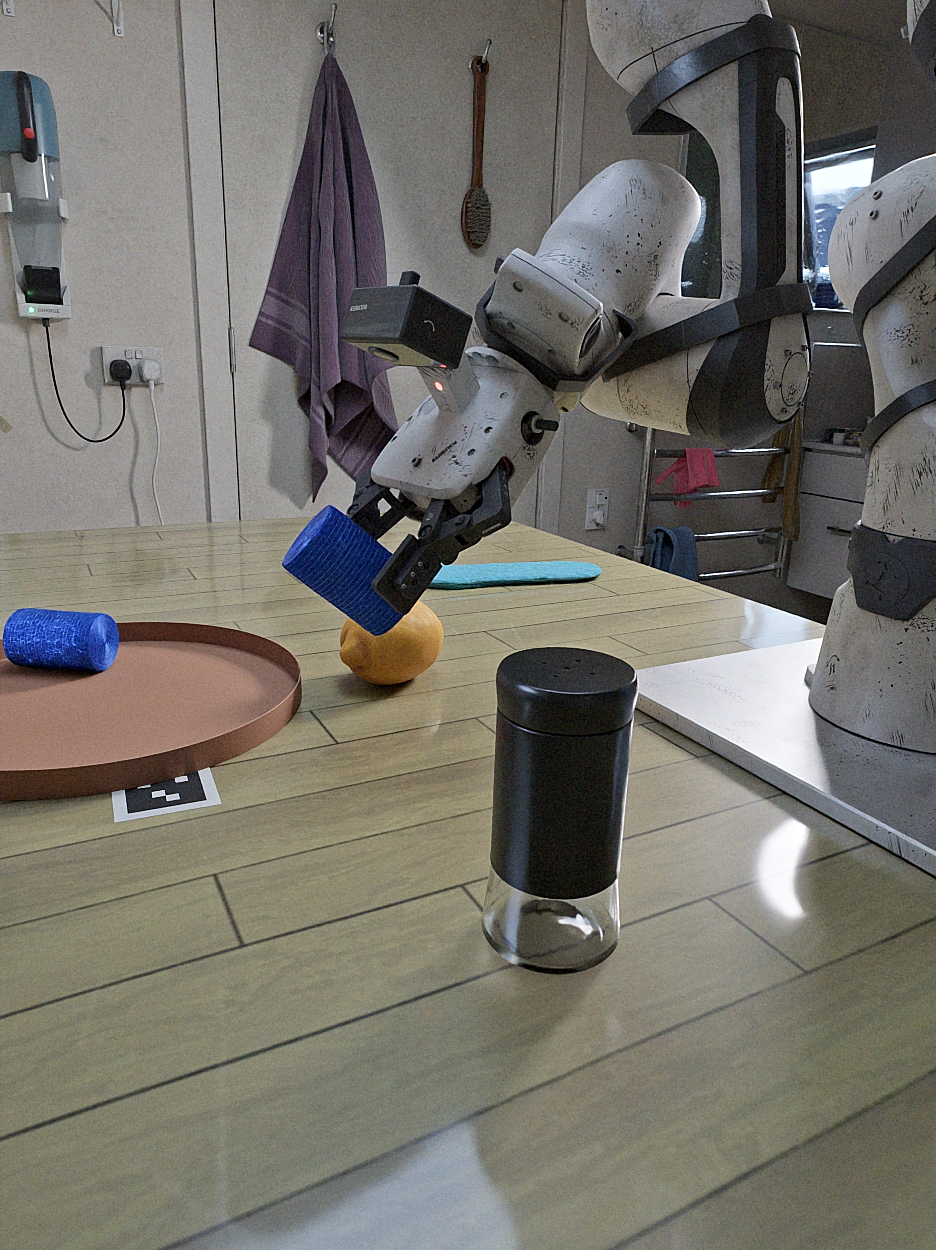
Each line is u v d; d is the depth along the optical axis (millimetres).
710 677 702
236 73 1721
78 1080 312
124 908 410
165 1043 330
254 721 578
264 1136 292
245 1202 269
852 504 2617
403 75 1873
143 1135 291
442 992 362
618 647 815
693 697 658
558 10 1996
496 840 374
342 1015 347
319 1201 270
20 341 1669
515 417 519
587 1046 335
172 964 373
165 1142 289
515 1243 259
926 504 551
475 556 1182
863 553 593
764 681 696
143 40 1629
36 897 416
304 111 1799
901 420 558
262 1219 264
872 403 2847
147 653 756
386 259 1966
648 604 968
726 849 476
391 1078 317
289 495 2011
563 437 2307
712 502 2643
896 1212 272
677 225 572
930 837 468
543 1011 353
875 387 588
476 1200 272
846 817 501
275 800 514
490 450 511
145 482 1849
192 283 1785
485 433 515
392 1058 327
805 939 403
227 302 1826
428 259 2013
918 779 535
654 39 527
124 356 1740
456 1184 277
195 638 786
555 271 493
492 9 1924
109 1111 300
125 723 611
